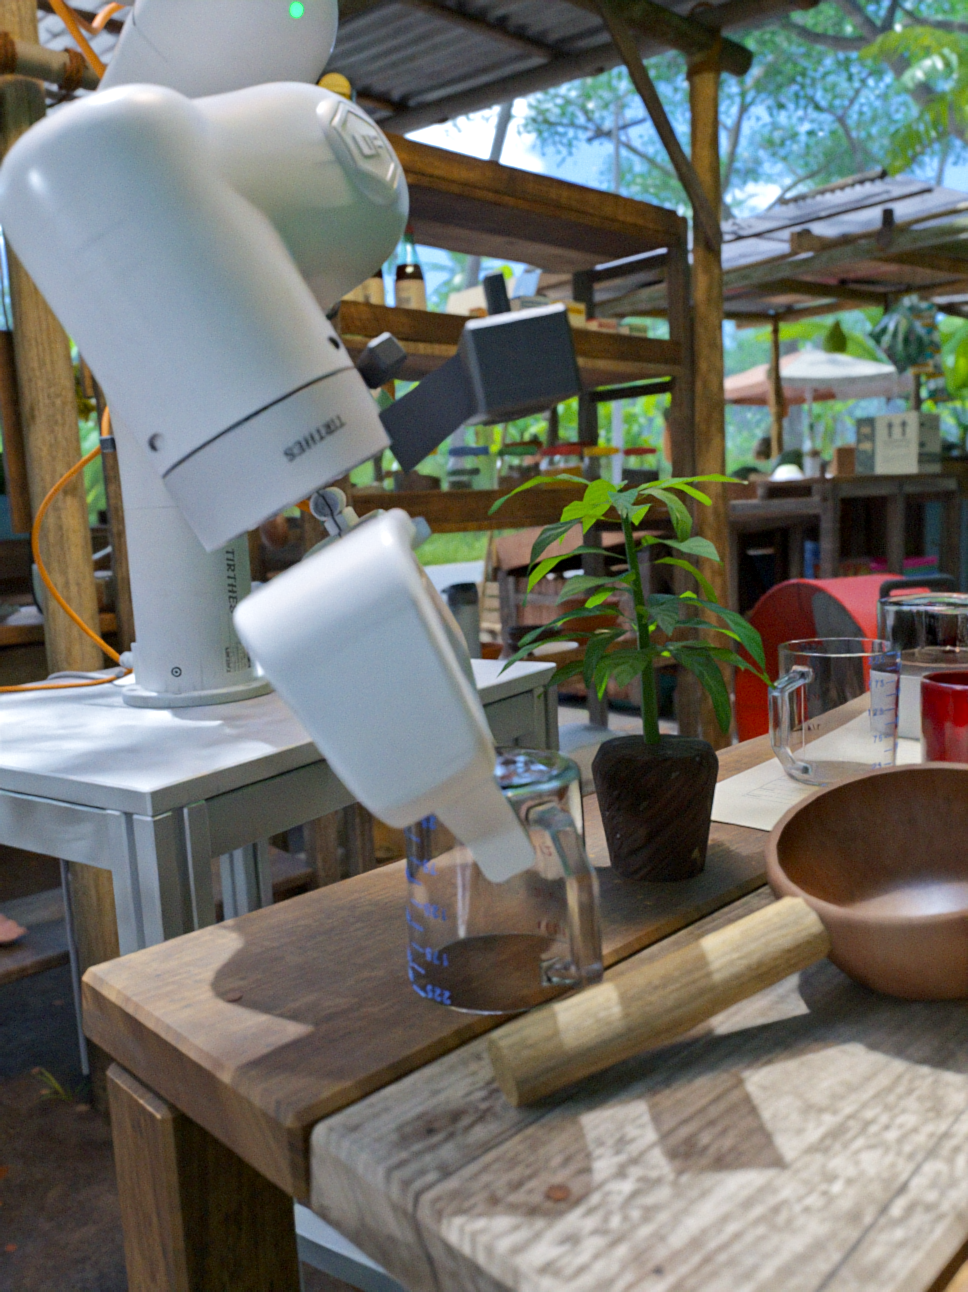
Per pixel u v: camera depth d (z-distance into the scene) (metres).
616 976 0.378
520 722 0.888
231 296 0.310
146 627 0.819
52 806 0.618
